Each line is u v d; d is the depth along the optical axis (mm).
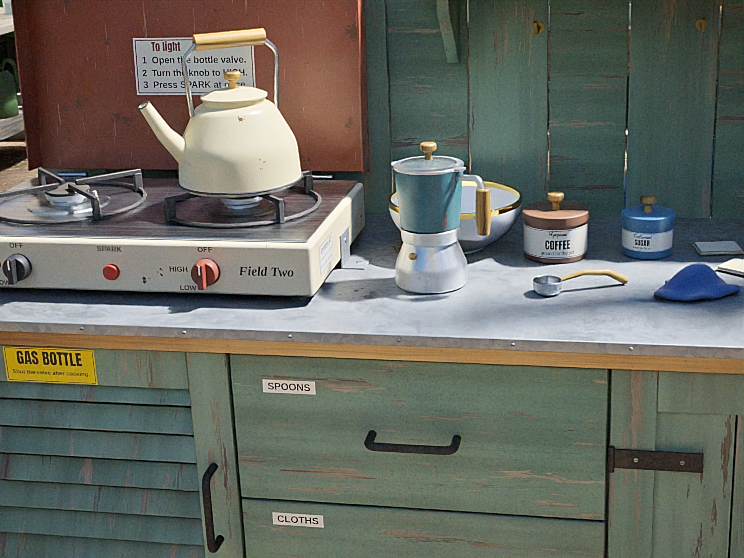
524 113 1951
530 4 1895
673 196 1947
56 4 1985
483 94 1954
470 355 1515
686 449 1519
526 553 1604
